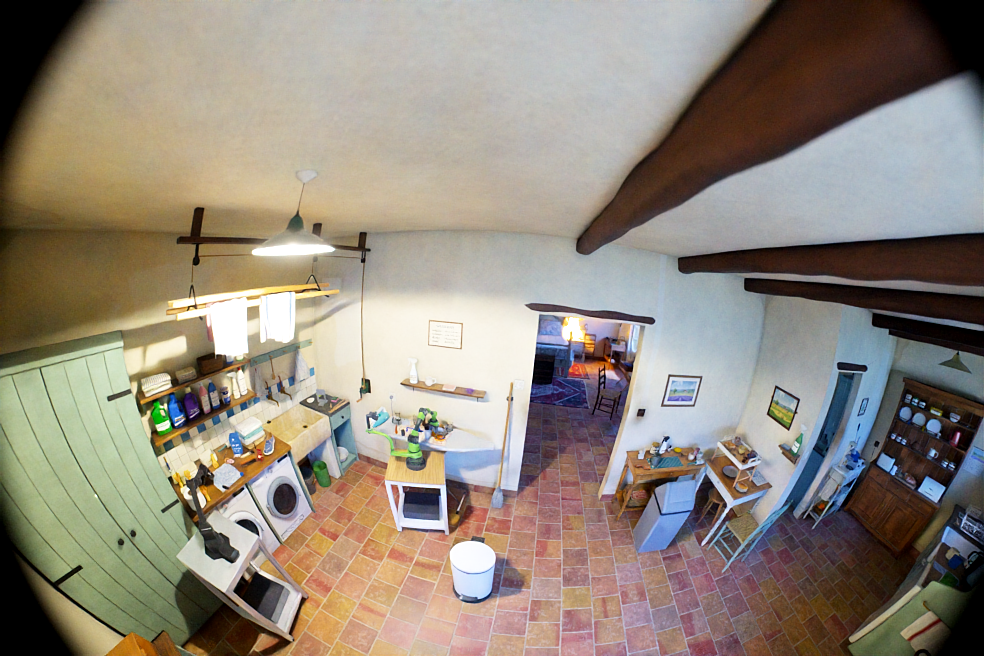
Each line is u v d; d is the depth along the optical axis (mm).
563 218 1648
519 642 945
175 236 681
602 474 3294
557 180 981
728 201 668
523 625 1120
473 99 446
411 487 2785
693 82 224
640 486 2579
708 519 1986
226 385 1406
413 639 853
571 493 2930
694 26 104
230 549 476
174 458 635
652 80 269
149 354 552
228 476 972
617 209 999
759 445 1856
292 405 2398
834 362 951
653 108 360
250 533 694
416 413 2807
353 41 180
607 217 1161
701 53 148
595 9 140
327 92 301
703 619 742
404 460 2221
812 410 1144
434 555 1834
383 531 1981
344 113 411
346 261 2627
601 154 673
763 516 1315
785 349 1709
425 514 2133
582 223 1709
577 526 2348
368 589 1218
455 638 941
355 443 3024
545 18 178
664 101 320
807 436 1126
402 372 2745
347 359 2816
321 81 256
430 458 2327
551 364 6665
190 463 752
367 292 2651
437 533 2138
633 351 7636
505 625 1118
